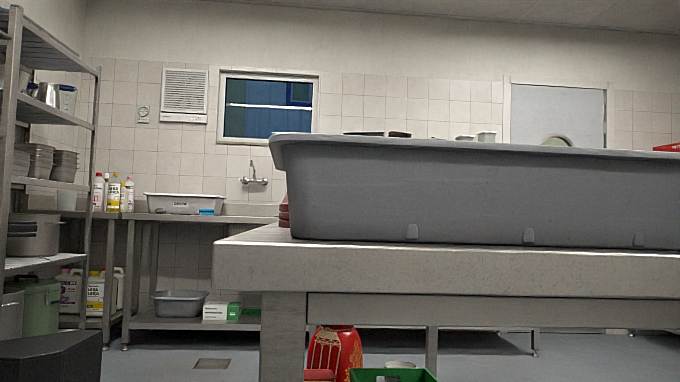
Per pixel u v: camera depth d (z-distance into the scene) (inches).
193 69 144.47
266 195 146.05
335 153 17.54
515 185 18.34
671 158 18.30
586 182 18.63
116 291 125.77
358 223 17.81
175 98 145.86
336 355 78.97
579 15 148.85
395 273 15.53
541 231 18.58
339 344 79.46
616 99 158.01
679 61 160.76
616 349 134.82
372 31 151.77
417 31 153.10
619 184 18.77
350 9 150.26
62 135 132.97
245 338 132.72
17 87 82.35
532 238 18.49
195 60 146.28
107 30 144.39
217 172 145.09
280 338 16.24
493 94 154.28
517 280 15.88
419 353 123.88
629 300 17.65
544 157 18.38
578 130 156.22
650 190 18.93
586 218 18.73
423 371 69.49
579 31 158.10
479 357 122.14
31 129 117.52
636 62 159.34
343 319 16.66
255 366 108.69
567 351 130.88
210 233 143.94
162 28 145.90
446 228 18.18
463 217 18.22
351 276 15.39
